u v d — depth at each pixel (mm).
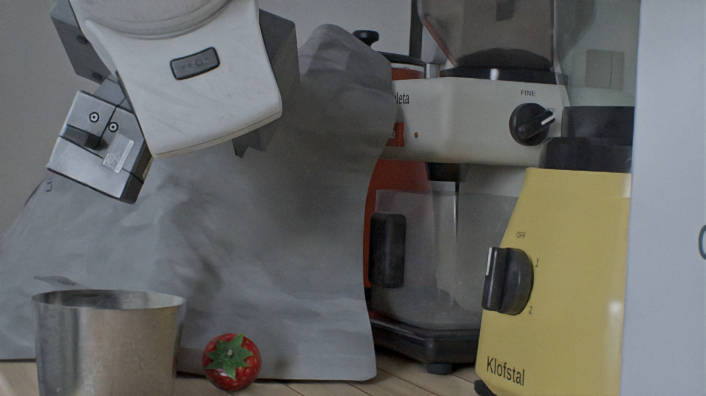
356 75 814
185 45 550
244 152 727
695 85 352
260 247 789
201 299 756
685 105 356
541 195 679
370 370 752
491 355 692
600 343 616
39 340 635
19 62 1127
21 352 772
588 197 641
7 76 1123
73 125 596
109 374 622
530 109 795
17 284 770
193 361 737
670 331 360
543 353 641
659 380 365
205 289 759
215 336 743
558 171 668
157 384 638
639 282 376
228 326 749
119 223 775
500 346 682
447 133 782
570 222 646
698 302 348
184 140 548
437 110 784
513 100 800
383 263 822
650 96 373
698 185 350
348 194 827
